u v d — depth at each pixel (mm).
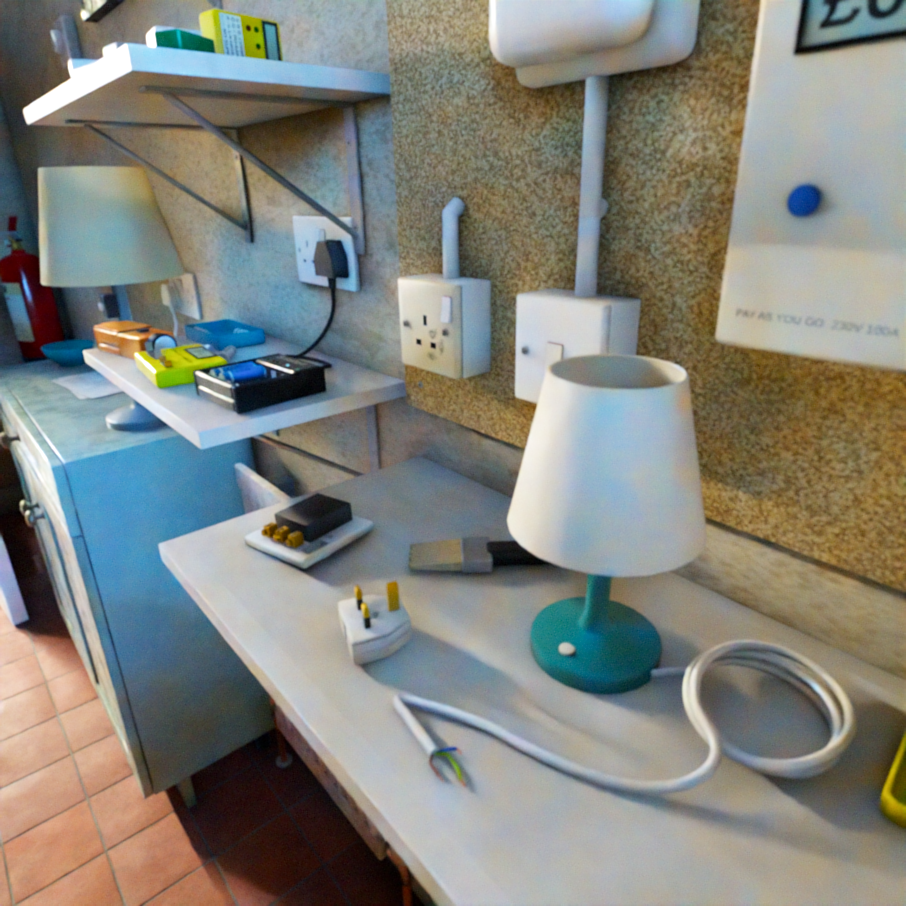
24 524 2471
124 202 976
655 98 417
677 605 485
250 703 1338
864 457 376
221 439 621
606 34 367
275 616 482
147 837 1251
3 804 1326
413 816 325
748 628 458
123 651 1124
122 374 807
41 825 1280
